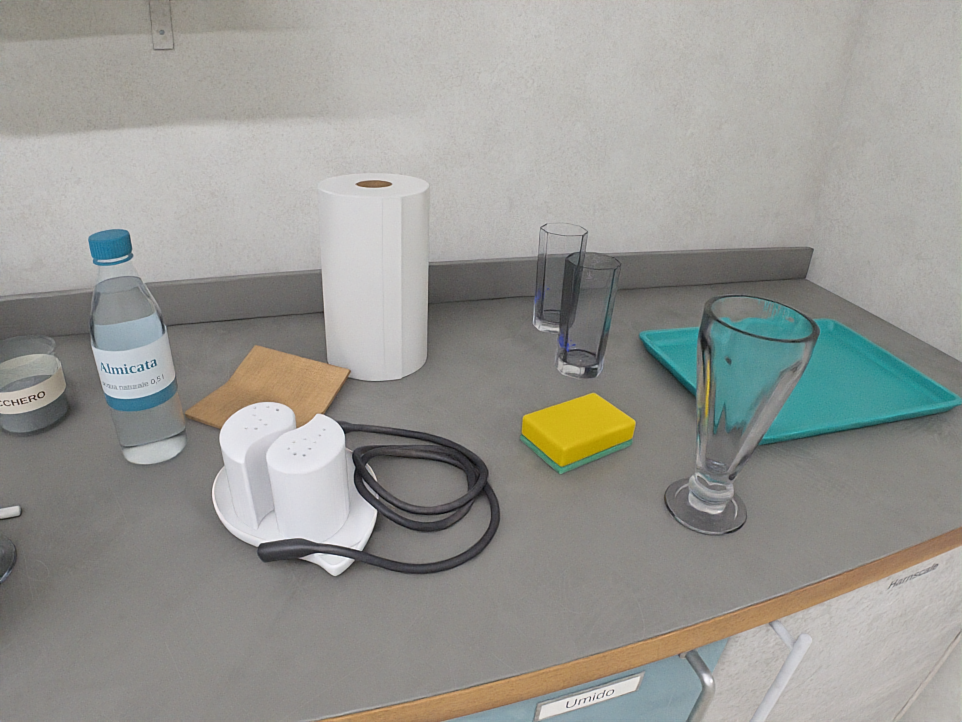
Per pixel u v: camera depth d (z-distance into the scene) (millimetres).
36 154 676
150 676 346
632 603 424
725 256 1013
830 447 607
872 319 936
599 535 486
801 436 613
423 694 354
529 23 787
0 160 664
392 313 652
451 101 808
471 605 418
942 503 526
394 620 403
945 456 596
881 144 931
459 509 496
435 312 864
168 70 684
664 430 626
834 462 584
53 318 730
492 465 563
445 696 354
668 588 437
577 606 421
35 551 424
